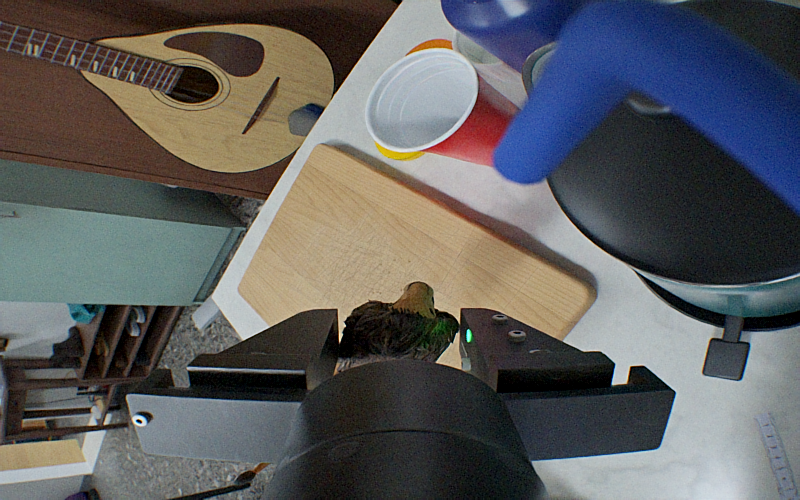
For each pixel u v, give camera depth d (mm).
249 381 138
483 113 329
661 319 336
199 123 719
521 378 139
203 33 620
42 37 499
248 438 131
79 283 1882
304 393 136
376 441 84
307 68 748
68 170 1917
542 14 194
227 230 2175
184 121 703
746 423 287
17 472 3140
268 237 593
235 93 715
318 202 543
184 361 2528
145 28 691
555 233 396
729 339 271
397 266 465
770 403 279
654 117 127
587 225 158
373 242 486
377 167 525
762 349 289
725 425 296
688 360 320
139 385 133
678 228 137
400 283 461
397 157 486
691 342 320
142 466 2863
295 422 114
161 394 128
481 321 201
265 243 596
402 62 352
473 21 209
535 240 406
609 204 152
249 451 132
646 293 345
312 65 749
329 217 529
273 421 129
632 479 329
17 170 1692
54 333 2471
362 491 69
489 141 358
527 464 90
